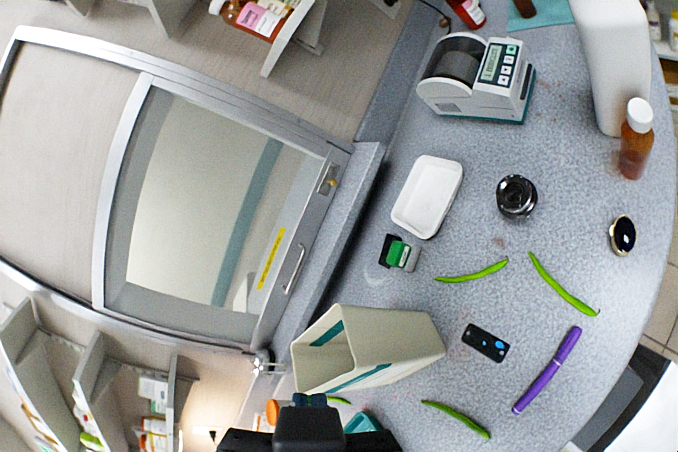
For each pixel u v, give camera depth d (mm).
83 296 360
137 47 297
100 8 207
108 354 411
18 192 220
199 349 499
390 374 272
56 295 295
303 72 465
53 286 304
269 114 434
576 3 62
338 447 52
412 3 508
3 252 200
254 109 419
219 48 377
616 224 122
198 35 348
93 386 288
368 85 535
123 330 398
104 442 253
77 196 319
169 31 294
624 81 70
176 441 372
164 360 495
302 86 474
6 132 159
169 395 359
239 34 382
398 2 487
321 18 330
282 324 565
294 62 450
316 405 117
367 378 252
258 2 282
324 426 63
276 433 56
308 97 487
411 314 314
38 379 202
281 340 542
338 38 468
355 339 227
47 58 177
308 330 294
